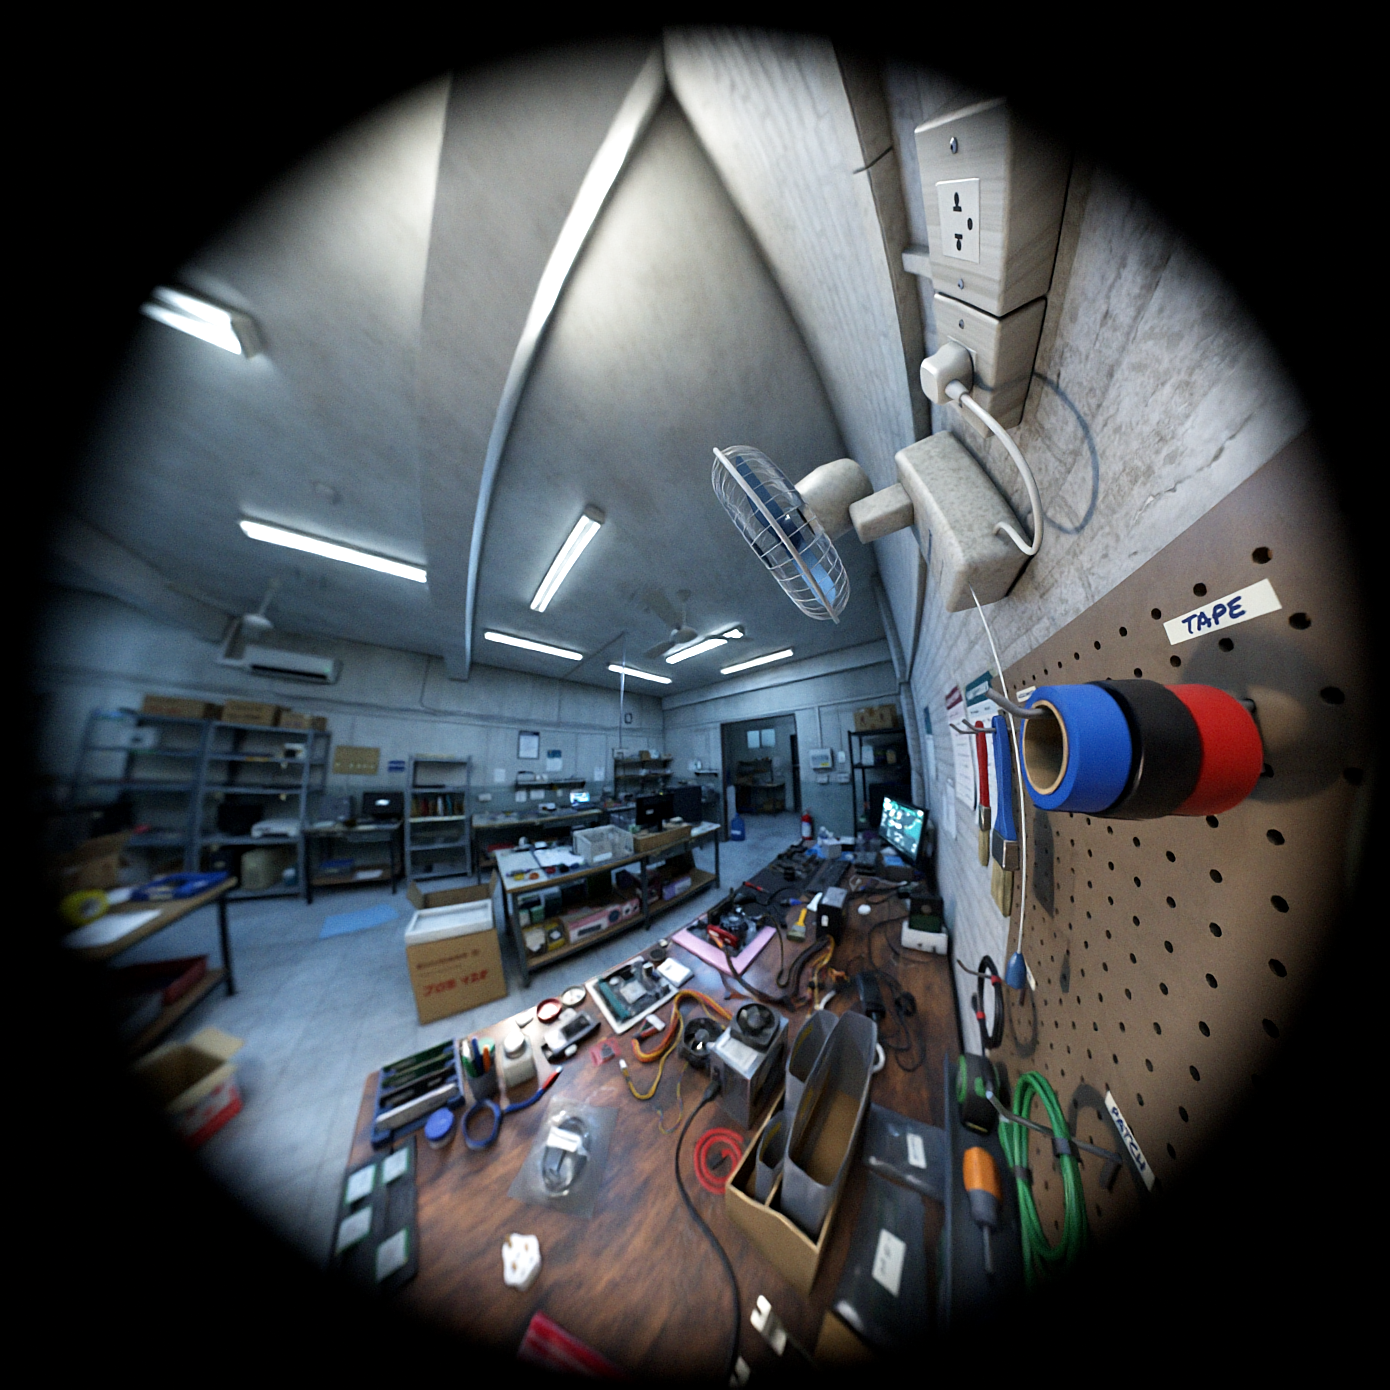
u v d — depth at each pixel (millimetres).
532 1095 212
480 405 435
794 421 744
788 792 6139
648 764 5214
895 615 1431
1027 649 176
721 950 660
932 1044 253
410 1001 718
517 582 1658
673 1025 394
